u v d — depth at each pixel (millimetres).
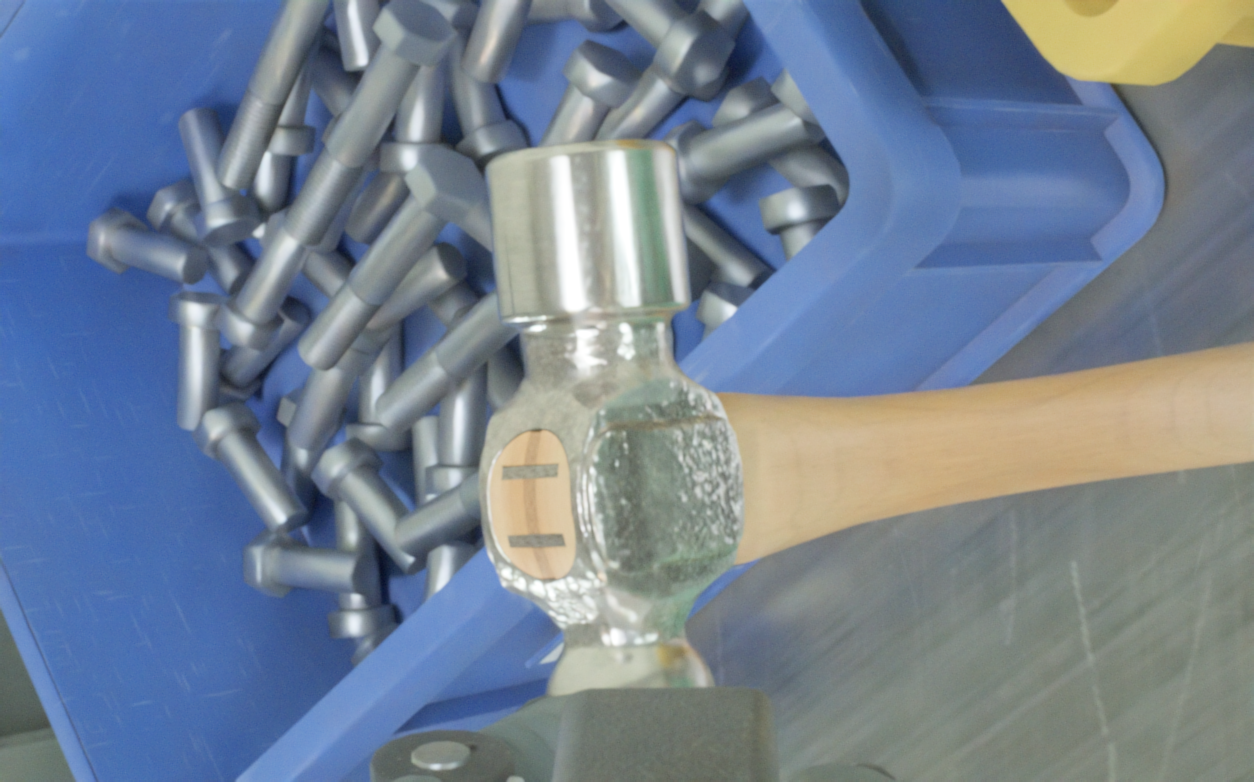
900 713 781
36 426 908
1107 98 697
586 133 790
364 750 767
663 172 401
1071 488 732
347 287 831
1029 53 699
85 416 927
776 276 613
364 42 857
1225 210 690
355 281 826
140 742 851
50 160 925
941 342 721
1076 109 676
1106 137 697
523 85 862
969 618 761
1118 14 541
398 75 807
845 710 796
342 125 824
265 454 920
